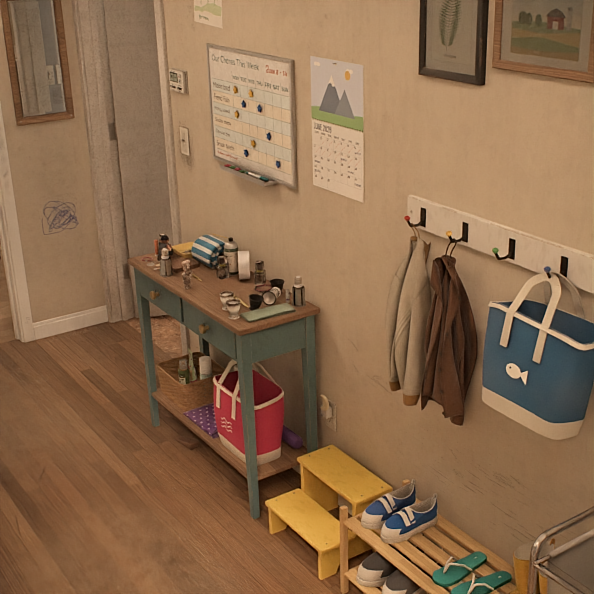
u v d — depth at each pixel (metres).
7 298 5.581
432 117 2.632
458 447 2.880
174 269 3.683
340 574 3.073
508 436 2.676
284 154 3.303
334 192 3.119
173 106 3.964
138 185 4.959
